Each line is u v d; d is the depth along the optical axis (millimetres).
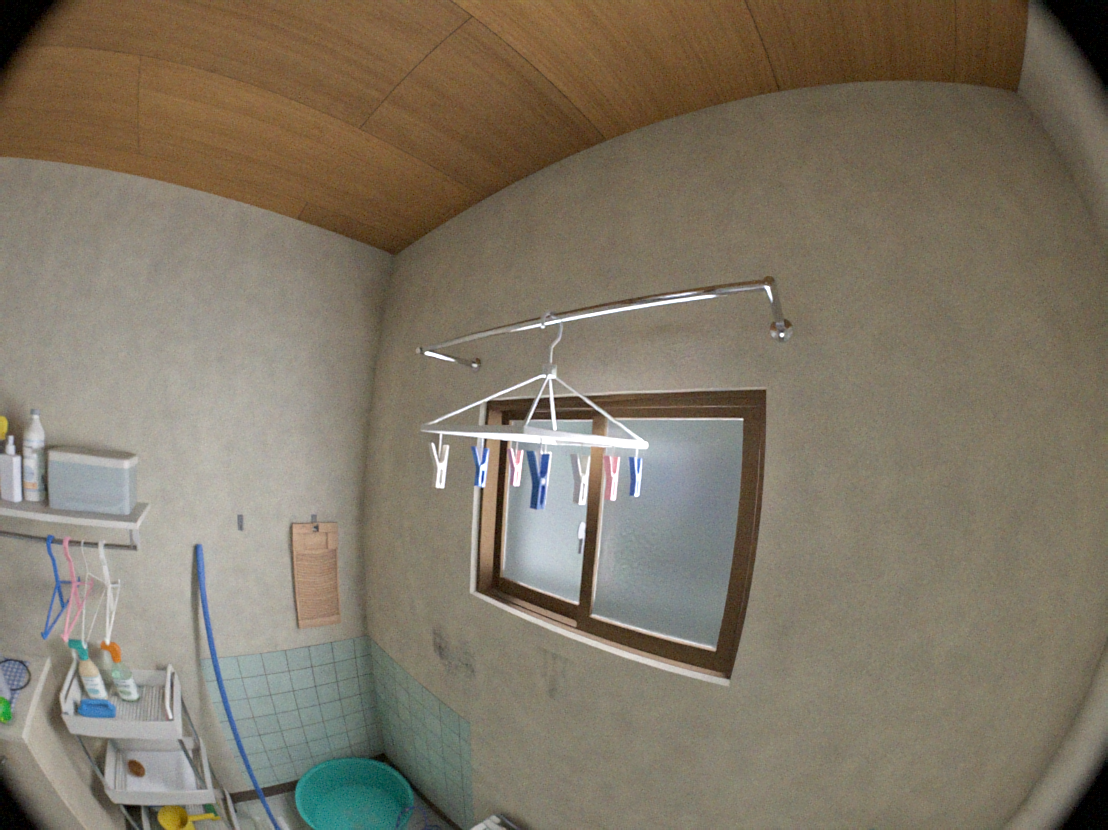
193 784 407
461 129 718
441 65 510
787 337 486
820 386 455
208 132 499
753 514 529
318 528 1141
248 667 860
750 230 531
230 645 828
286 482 1076
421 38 431
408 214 1095
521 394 833
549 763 669
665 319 629
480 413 920
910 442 358
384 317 1359
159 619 638
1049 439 184
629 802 525
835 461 432
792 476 473
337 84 507
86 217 385
